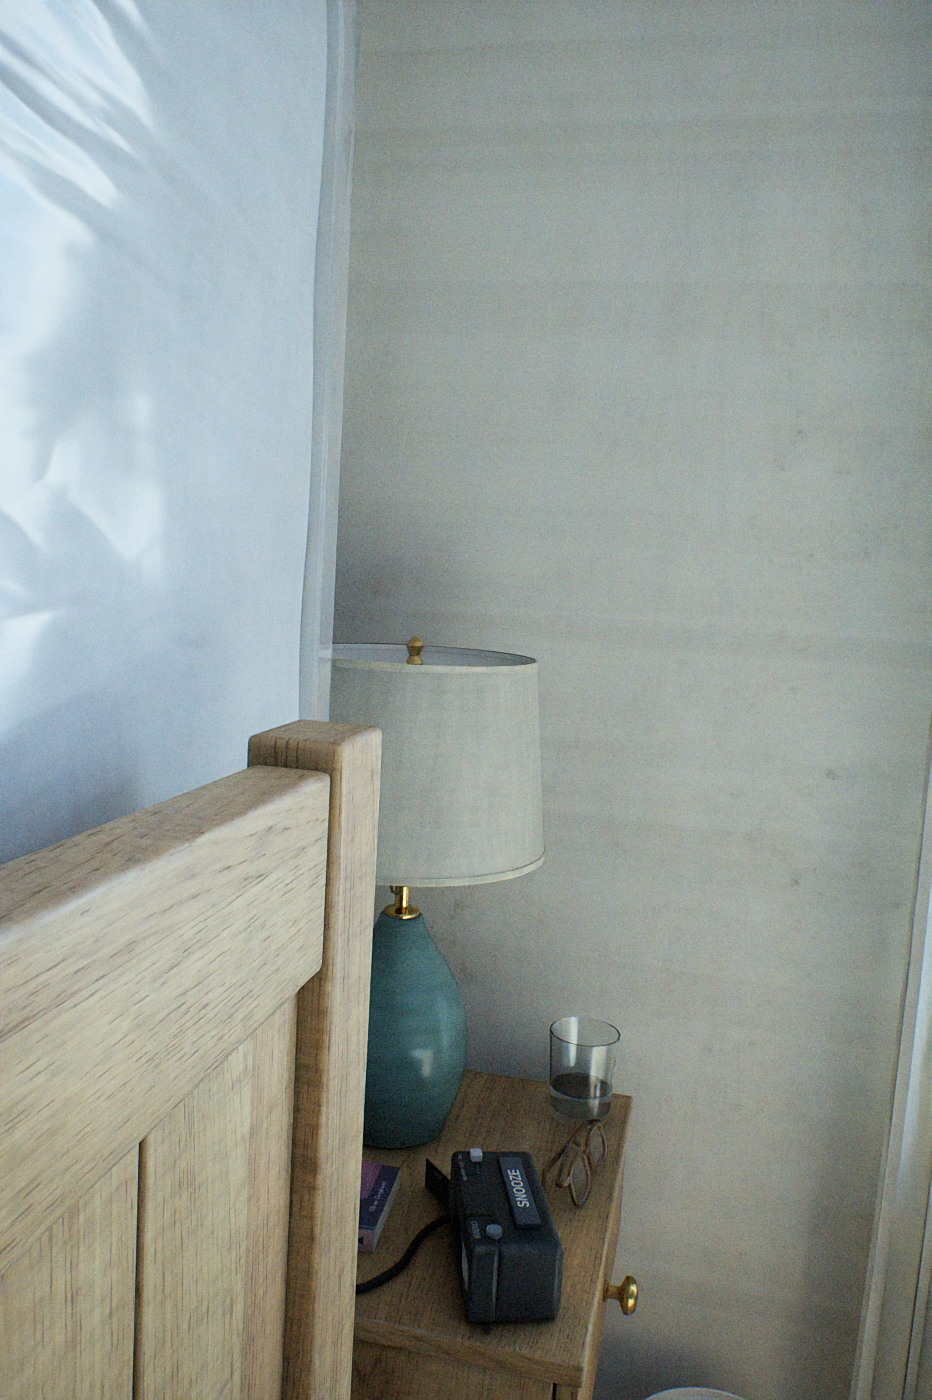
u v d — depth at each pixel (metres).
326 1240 0.506
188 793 0.416
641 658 1.285
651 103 1.227
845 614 1.229
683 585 1.266
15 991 0.266
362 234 1.315
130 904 0.316
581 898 1.327
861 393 1.204
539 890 1.338
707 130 1.216
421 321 1.308
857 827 1.247
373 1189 1.035
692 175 1.224
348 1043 0.515
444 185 1.287
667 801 1.293
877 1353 1.211
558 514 1.292
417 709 1.021
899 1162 1.193
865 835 1.245
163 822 0.370
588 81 1.240
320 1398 0.516
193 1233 0.399
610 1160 1.147
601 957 1.328
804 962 1.274
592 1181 1.106
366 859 0.520
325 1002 0.488
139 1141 0.334
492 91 1.265
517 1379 0.868
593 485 1.279
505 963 1.357
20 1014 0.268
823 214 1.196
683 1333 1.348
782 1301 1.316
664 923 1.307
